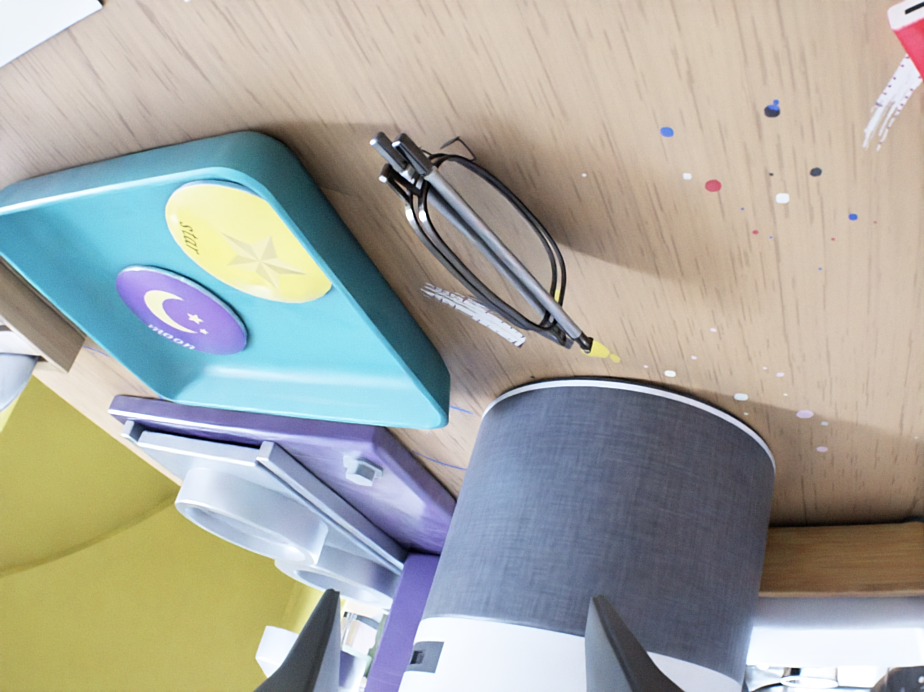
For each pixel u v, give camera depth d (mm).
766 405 243
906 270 172
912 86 130
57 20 177
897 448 242
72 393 462
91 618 752
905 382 210
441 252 175
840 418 237
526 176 187
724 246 187
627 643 133
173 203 227
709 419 245
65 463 771
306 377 305
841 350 207
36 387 750
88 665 738
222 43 175
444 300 244
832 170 156
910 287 177
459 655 220
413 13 154
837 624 273
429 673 225
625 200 184
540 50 154
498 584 227
